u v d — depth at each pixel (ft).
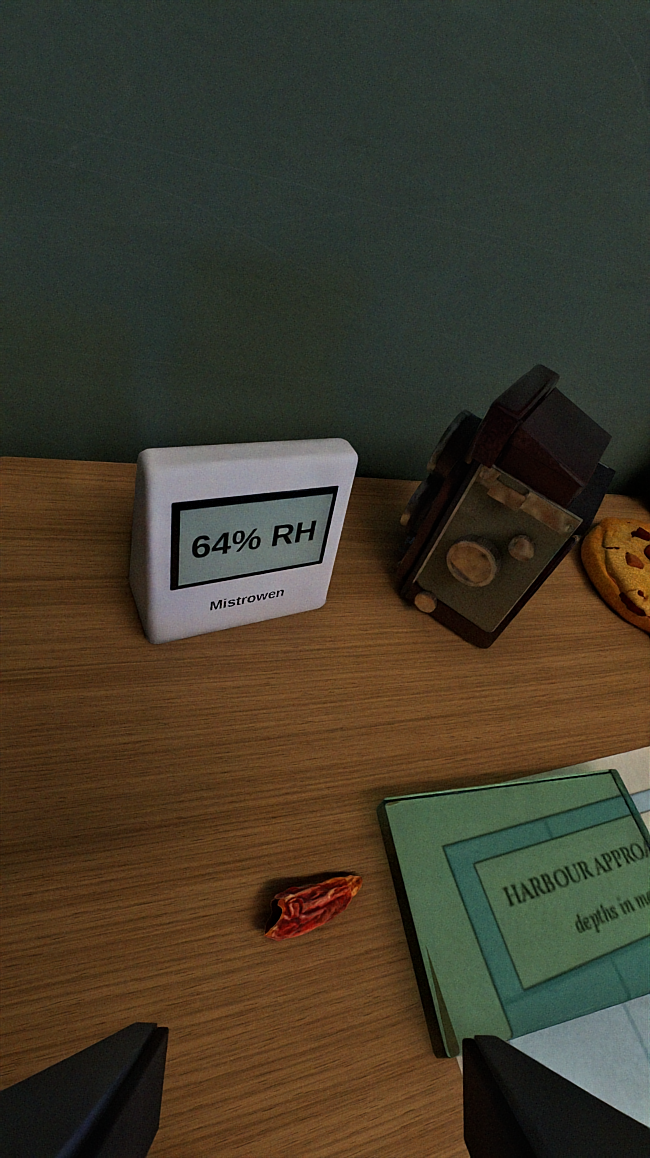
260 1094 0.512
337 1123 0.513
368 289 0.961
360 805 0.728
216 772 0.704
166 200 0.785
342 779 0.745
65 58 0.647
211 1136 0.484
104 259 0.822
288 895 0.600
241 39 0.675
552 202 0.923
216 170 0.773
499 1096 0.232
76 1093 0.210
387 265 0.937
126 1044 0.255
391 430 1.217
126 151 0.731
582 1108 0.213
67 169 0.729
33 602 0.789
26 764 0.646
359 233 0.886
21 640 0.746
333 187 0.826
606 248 1.012
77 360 0.927
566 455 0.741
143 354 0.948
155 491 0.649
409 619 0.976
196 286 0.886
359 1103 0.527
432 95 0.768
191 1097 0.498
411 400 1.168
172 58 0.672
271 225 0.845
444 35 0.720
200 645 0.821
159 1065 0.264
